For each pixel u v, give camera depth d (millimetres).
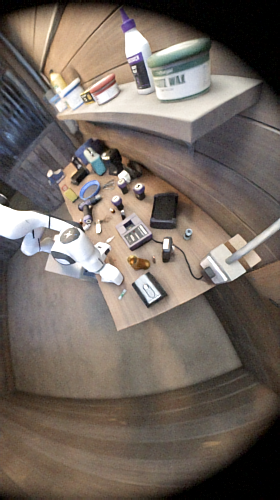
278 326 206
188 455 231
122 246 611
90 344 1396
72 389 1311
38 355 1818
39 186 2207
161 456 287
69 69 405
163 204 490
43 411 1059
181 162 377
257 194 180
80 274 905
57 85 457
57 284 2030
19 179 1960
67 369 1451
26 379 1812
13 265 3291
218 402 422
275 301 210
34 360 1836
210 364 700
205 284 365
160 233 516
